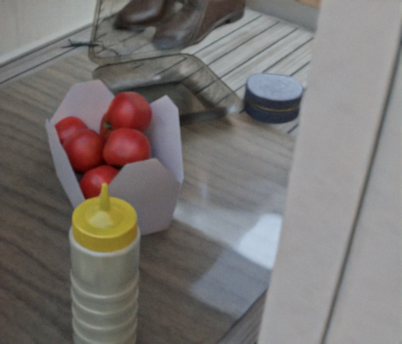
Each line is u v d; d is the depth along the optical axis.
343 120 0.127
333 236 0.139
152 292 0.876
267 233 0.981
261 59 1.446
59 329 0.817
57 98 1.266
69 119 1.003
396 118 0.120
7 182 1.050
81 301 0.701
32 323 0.822
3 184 1.046
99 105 1.050
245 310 0.857
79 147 0.933
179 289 0.882
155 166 0.879
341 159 0.130
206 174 1.093
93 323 0.710
